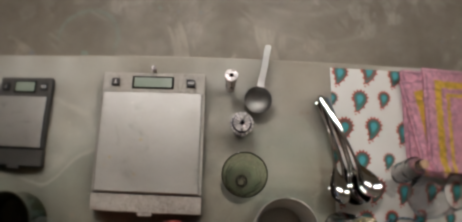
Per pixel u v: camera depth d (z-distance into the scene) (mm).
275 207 665
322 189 683
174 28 1749
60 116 699
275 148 699
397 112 726
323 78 740
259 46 1741
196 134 670
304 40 1759
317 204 675
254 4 1799
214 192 674
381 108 727
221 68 736
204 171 683
